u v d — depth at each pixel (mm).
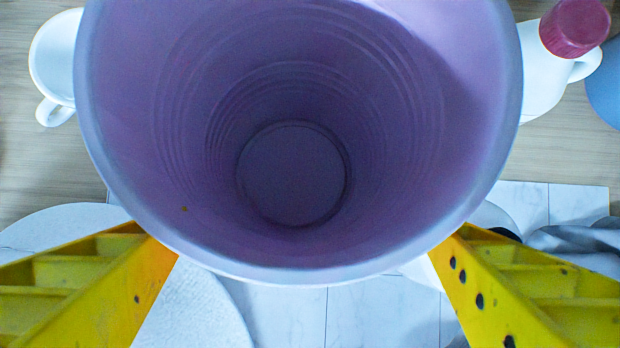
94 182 413
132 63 101
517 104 84
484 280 68
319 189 202
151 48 108
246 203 203
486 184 80
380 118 158
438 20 108
